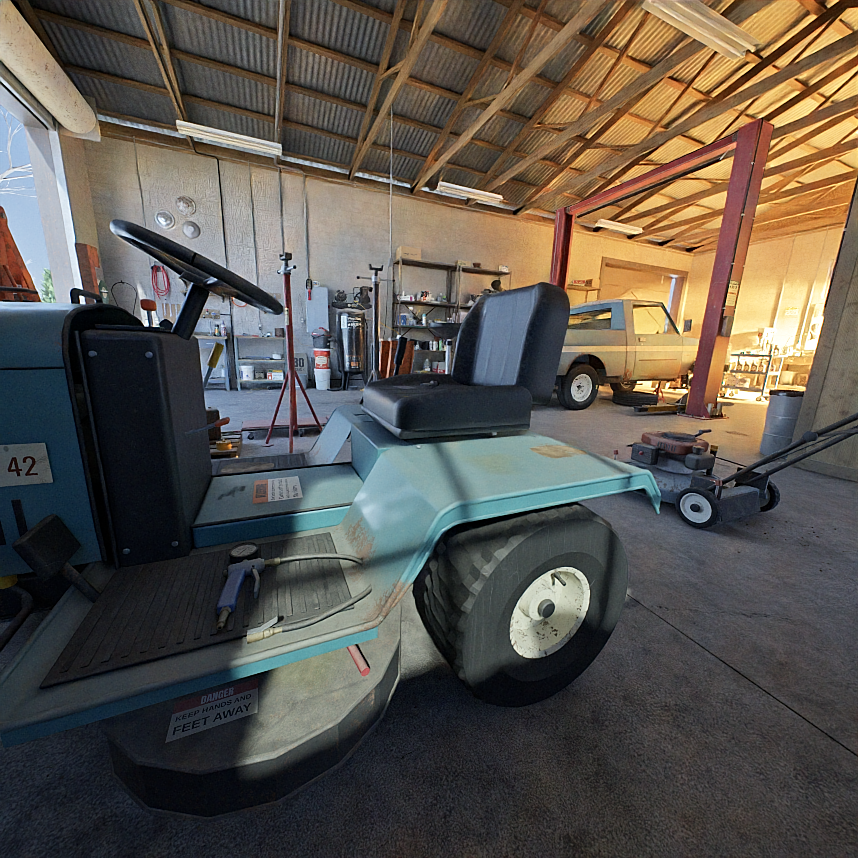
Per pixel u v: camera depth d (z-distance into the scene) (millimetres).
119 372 653
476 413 955
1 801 661
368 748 767
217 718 606
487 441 1027
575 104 5567
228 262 6091
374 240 6940
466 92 5105
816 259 8183
